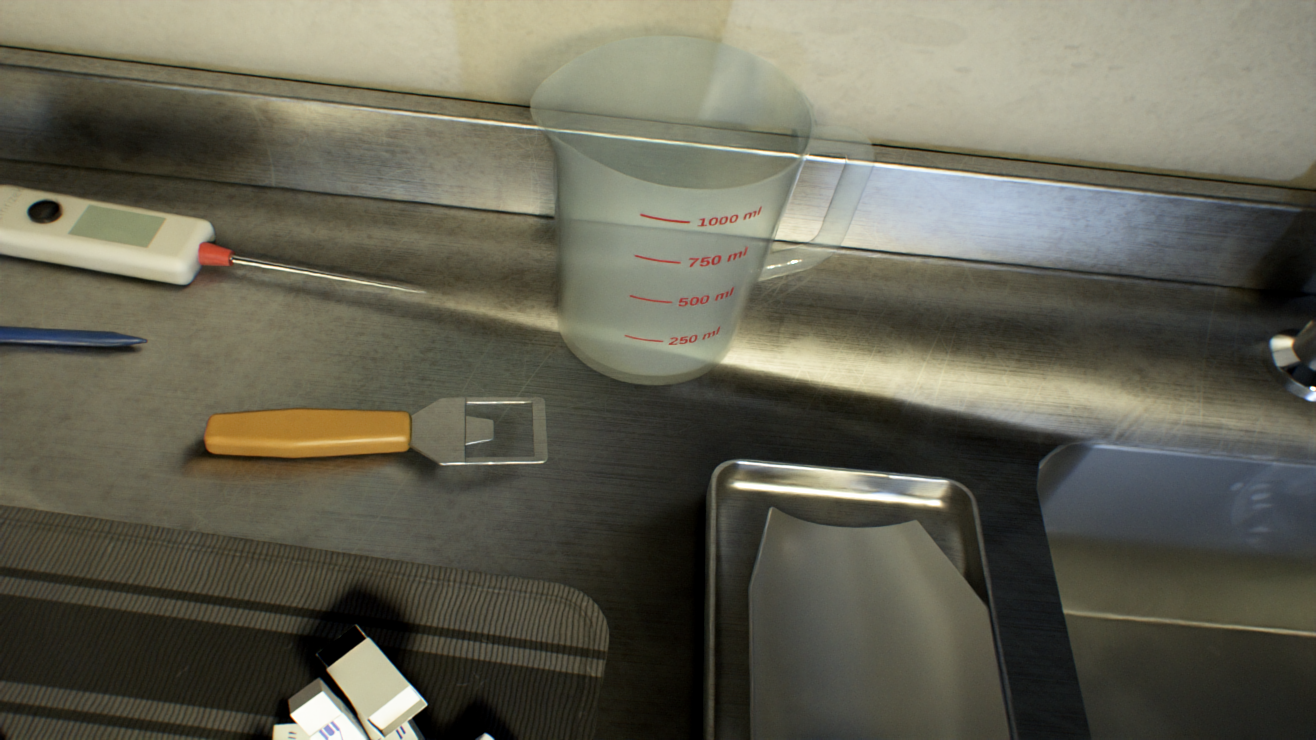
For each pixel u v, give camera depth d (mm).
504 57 609
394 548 519
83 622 477
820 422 593
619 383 595
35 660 465
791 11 580
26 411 546
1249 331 671
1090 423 612
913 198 646
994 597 536
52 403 550
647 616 510
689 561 531
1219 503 648
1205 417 624
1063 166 642
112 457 534
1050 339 650
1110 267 683
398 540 522
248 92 609
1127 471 626
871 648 504
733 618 511
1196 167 650
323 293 614
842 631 509
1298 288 691
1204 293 689
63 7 598
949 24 582
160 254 593
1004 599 536
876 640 506
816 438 586
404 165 642
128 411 552
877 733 478
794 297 650
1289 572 705
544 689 479
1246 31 580
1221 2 567
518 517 536
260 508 525
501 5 584
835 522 550
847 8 577
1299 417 631
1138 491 642
